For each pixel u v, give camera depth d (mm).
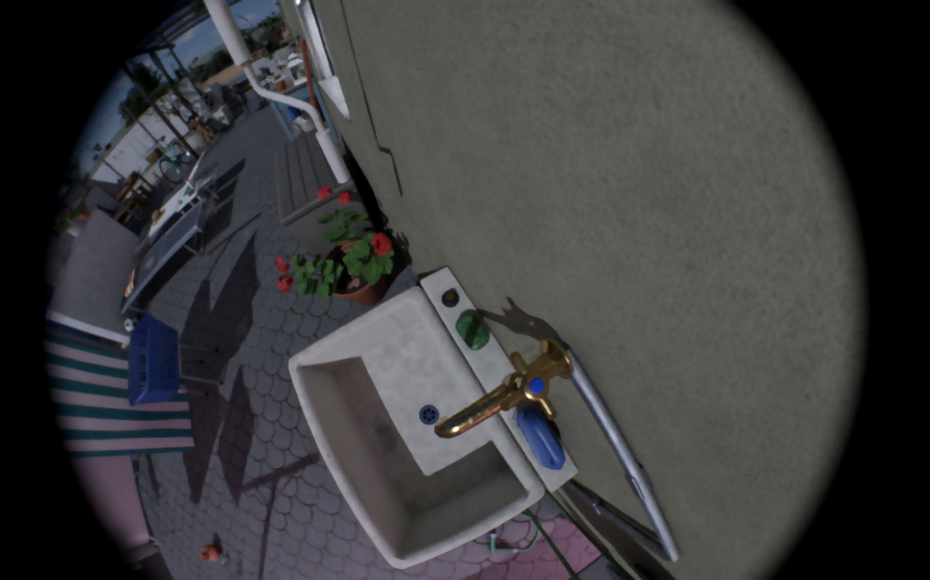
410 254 1212
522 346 391
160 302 1432
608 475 282
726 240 60
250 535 805
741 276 59
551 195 159
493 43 101
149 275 1190
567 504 745
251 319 1380
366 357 674
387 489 514
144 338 740
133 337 655
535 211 187
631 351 156
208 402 1132
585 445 324
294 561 784
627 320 148
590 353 214
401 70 219
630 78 58
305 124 1755
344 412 578
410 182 491
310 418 439
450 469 564
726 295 69
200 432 1038
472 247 370
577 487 449
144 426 594
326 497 995
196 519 743
